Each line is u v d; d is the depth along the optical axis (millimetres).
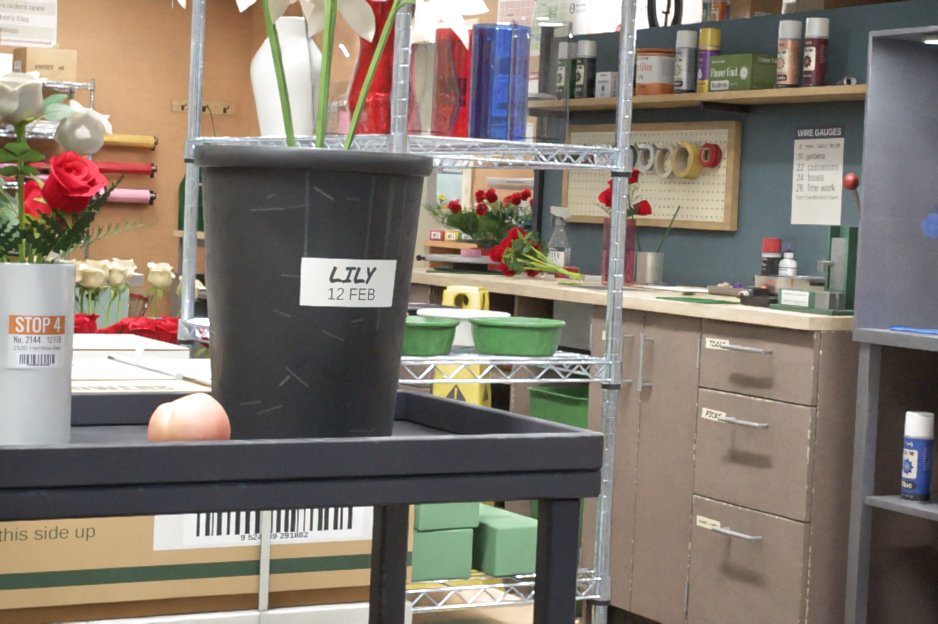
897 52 4392
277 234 2025
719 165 5850
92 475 1795
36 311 1899
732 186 5790
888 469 4571
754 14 7753
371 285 2056
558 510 2068
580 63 6358
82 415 2249
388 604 2423
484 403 5236
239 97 13044
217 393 2100
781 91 5314
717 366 4756
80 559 2399
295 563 2544
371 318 2064
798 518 4477
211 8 12904
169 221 12859
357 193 2030
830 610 4512
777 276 5180
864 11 5323
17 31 12273
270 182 2020
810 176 5514
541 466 2036
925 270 4477
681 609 4873
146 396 2286
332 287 2034
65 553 2389
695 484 4829
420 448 1964
